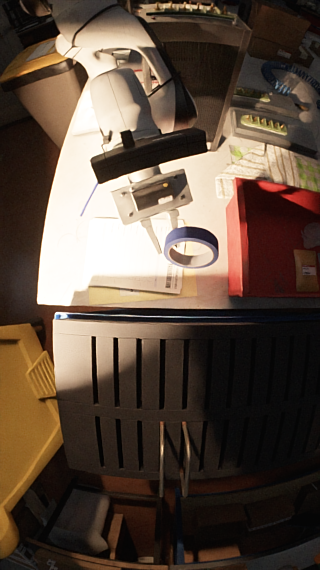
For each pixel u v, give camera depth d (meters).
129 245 0.634
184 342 0.542
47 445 0.814
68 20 0.128
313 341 0.490
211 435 0.472
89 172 0.662
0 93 1.103
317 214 0.603
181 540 0.747
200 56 0.308
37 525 1.069
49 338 1.452
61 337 0.493
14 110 1.389
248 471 0.459
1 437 0.599
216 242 0.348
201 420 0.476
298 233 0.639
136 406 0.480
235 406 0.478
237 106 0.689
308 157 0.671
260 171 0.652
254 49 0.677
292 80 0.725
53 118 1.115
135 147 0.184
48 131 1.244
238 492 1.190
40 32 1.125
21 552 0.615
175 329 0.495
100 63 0.435
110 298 0.625
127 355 0.490
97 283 0.625
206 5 0.480
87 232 0.641
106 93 0.217
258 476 1.342
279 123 0.653
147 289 0.623
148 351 0.491
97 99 0.226
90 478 1.346
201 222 0.644
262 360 0.488
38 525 1.081
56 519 0.805
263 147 0.647
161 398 0.529
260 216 0.643
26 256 1.503
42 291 0.628
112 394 0.482
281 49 0.623
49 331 1.456
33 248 1.508
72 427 0.473
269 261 0.630
